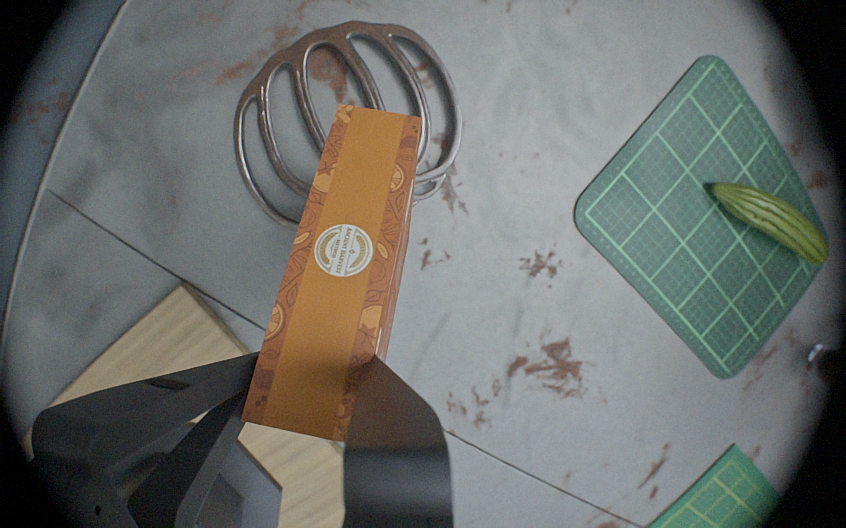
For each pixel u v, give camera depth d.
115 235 0.326
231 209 0.326
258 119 0.296
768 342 0.391
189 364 0.343
